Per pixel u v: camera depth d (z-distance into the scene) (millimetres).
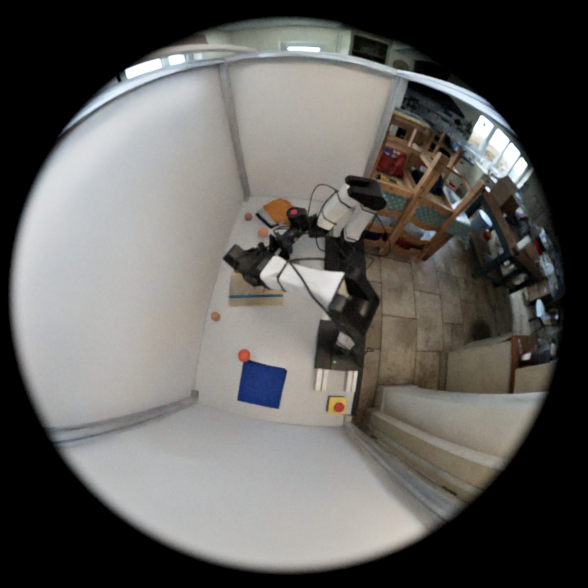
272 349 739
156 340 440
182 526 68
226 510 133
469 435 324
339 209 541
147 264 377
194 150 422
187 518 88
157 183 332
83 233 170
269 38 673
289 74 329
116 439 186
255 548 63
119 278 288
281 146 687
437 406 600
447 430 461
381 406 1135
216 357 723
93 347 214
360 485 221
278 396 665
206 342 744
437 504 74
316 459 355
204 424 466
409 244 1625
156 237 392
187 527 70
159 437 288
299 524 121
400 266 1676
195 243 603
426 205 958
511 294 1584
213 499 152
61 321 138
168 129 274
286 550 63
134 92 107
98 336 231
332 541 77
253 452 362
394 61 572
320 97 420
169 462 211
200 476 206
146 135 221
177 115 272
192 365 667
